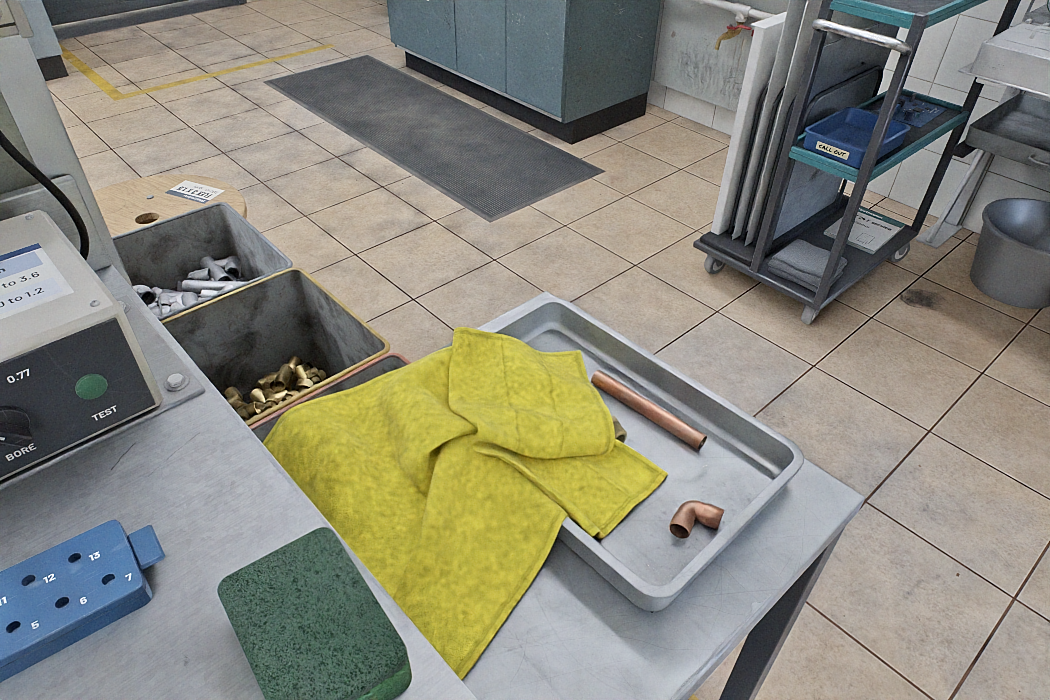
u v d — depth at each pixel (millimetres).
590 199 2451
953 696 1209
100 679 365
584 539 520
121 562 398
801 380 1787
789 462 594
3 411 417
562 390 649
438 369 657
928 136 1744
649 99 3069
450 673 370
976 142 1866
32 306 439
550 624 508
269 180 2517
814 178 1987
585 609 517
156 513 442
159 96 3056
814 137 1671
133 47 3502
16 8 488
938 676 1233
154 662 372
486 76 2854
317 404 635
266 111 2960
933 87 2230
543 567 542
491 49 2762
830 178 2072
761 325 1949
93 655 375
